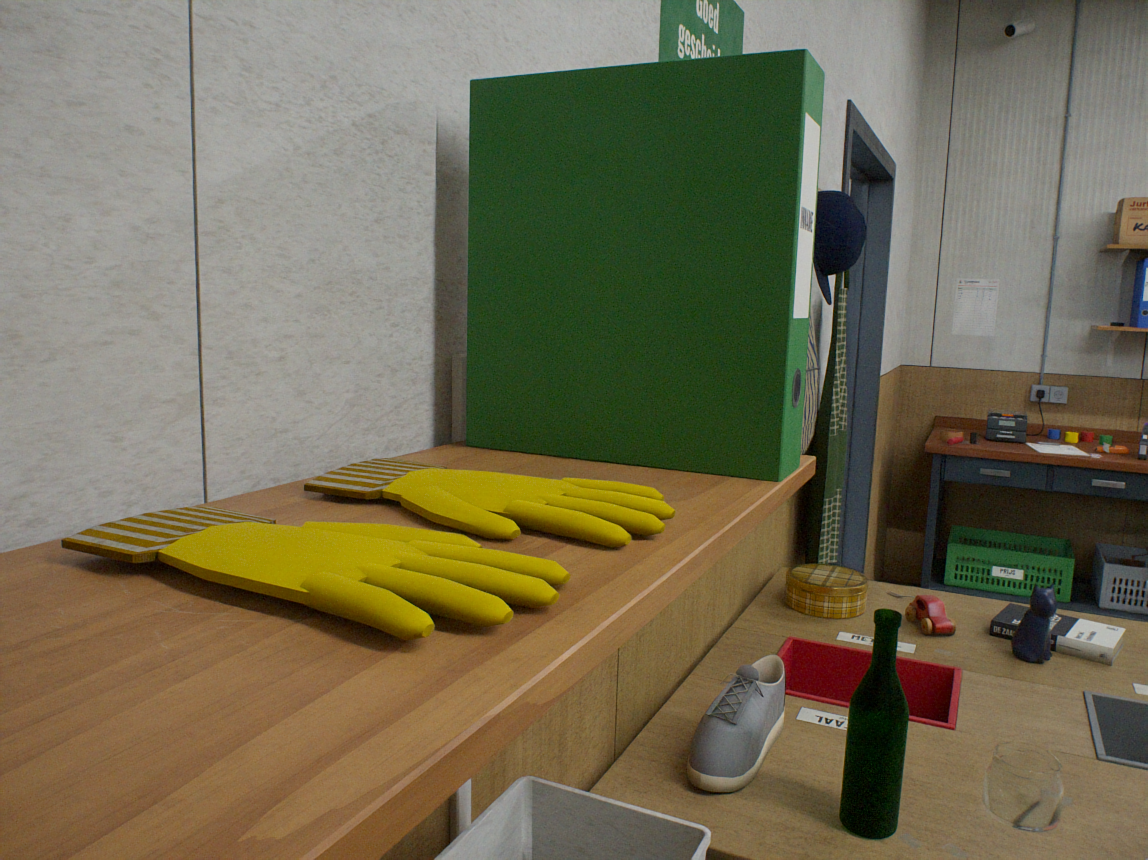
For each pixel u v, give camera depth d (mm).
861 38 2698
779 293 651
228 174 563
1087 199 4298
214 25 541
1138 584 4161
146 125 505
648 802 1148
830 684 1695
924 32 4406
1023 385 4533
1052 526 4557
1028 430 4532
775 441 667
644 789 1179
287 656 326
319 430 664
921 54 4360
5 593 381
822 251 2044
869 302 3749
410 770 250
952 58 4479
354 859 226
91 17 467
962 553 4246
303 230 628
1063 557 4399
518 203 737
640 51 1148
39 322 459
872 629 1786
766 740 1269
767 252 651
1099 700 1490
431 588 363
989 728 1371
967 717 1407
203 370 560
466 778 275
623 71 682
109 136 485
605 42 1050
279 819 225
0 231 436
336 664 320
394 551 410
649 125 678
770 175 643
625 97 684
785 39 1838
